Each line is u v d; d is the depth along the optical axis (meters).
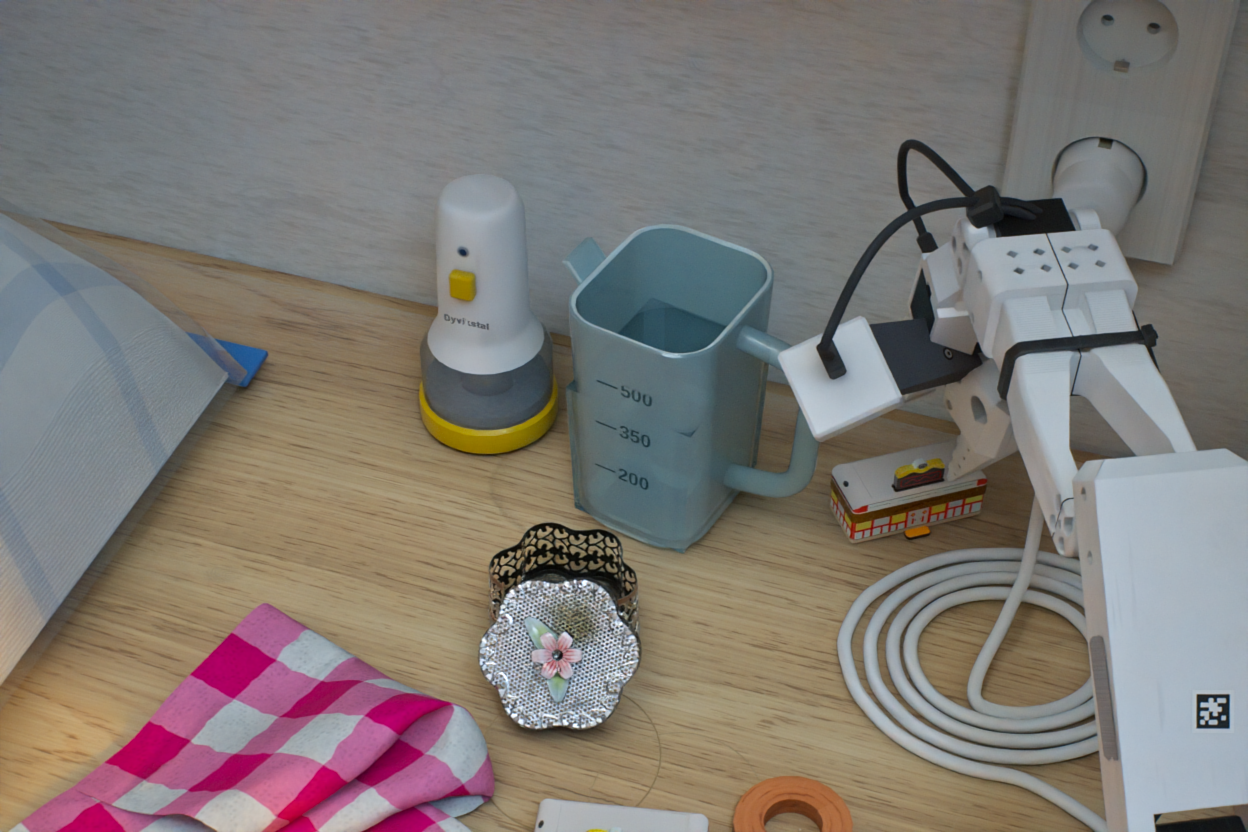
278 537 0.970
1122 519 0.655
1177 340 0.962
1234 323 0.946
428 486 0.996
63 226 1.146
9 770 0.869
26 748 0.878
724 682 0.906
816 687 0.904
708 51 0.943
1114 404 0.731
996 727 0.883
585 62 0.969
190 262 1.123
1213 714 0.656
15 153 1.132
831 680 0.907
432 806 0.838
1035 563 0.920
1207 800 0.655
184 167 1.098
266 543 0.967
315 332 1.080
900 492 0.955
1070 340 0.732
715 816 0.853
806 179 0.971
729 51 0.939
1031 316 0.739
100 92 1.082
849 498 0.956
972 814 0.855
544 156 1.014
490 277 0.950
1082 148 0.890
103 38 1.057
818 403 0.783
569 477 1.001
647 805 0.857
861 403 0.780
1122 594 0.654
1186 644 0.656
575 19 0.955
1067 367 0.728
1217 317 0.946
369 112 1.032
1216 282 0.934
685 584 0.949
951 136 0.930
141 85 1.070
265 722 0.867
